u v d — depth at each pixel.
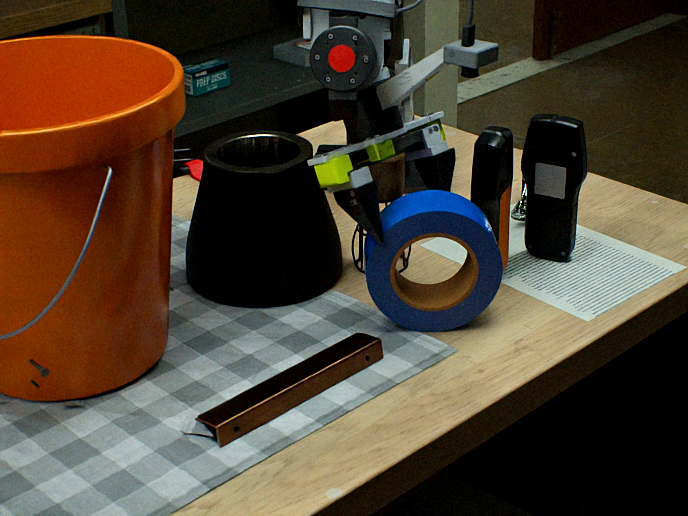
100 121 0.993
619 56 4.981
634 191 1.517
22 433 1.090
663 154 4.071
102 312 1.092
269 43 3.587
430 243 1.404
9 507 0.999
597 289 1.299
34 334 1.085
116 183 1.038
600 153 4.092
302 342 1.216
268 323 1.251
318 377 1.129
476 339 1.215
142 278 1.110
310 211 1.275
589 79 4.744
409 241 1.183
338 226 1.449
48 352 1.096
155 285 1.134
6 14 2.536
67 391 1.122
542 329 1.229
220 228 1.264
